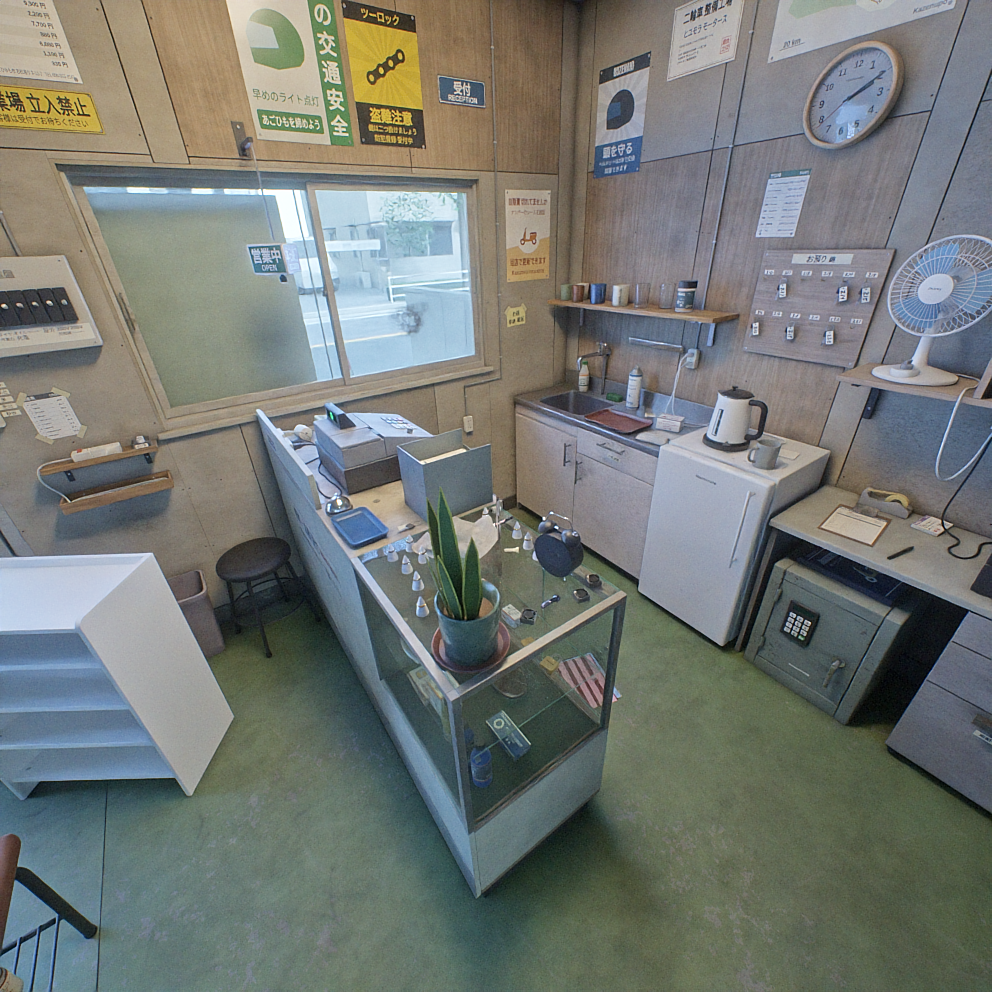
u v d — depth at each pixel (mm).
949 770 1458
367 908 1291
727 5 1678
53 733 1491
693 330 2175
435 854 1399
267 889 1337
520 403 2736
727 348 2069
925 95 1356
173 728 1499
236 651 2135
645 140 2082
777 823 1439
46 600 1299
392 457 1571
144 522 1932
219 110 1581
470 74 1985
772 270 1810
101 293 1588
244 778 1621
